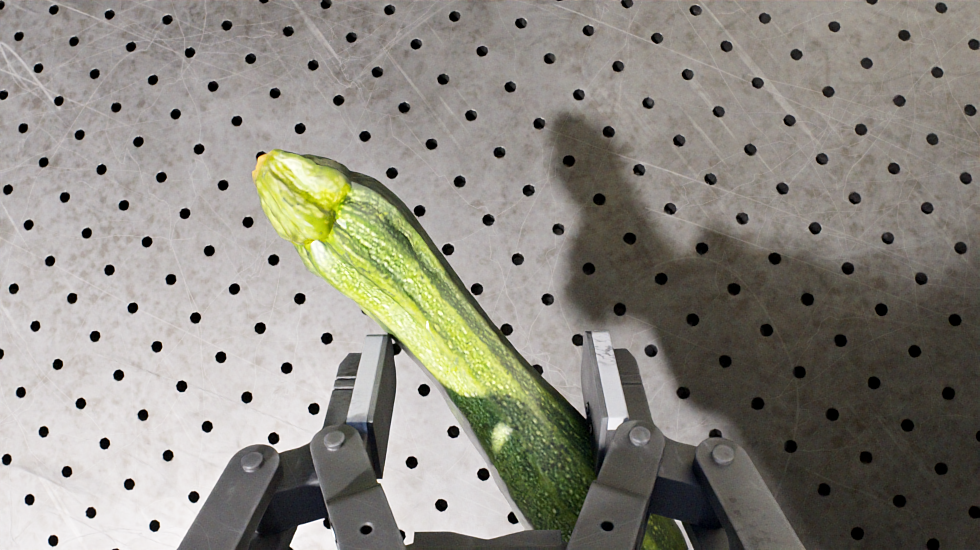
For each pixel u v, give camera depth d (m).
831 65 0.335
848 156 0.329
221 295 0.344
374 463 0.174
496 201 0.339
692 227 0.330
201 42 0.363
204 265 0.347
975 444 0.308
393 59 0.353
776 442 0.315
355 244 0.174
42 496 0.339
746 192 0.331
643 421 0.163
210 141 0.355
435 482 0.325
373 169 0.346
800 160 0.330
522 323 0.331
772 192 0.330
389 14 0.366
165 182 0.354
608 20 0.347
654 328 0.326
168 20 0.371
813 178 0.329
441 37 0.352
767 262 0.326
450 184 0.342
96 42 0.368
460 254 0.338
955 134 0.326
